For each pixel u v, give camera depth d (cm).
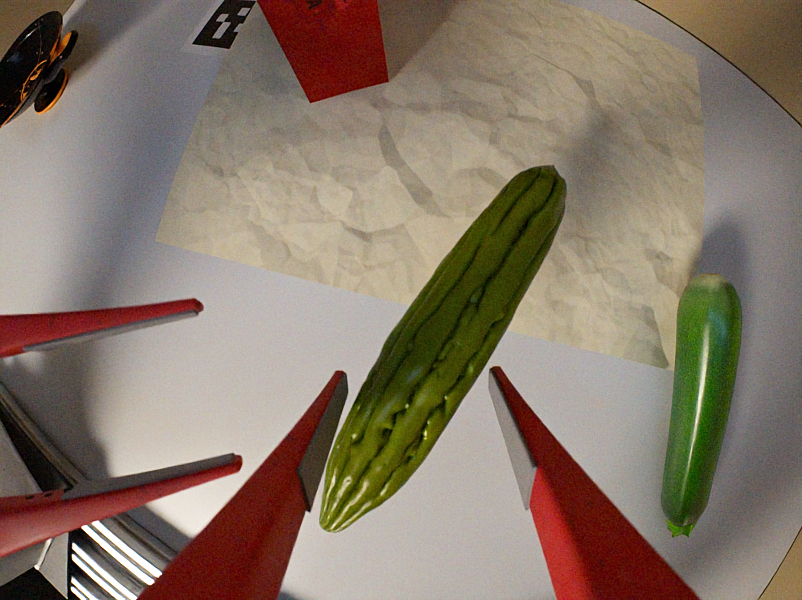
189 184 25.0
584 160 23.5
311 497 8.6
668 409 22.2
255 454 23.7
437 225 23.8
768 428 21.3
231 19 25.9
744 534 20.7
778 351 21.7
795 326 21.6
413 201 24.0
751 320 22.1
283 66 25.1
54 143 26.6
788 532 20.1
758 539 20.5
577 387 22.8
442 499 22.8
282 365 23.9
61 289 25.4
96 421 24.5
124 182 25.5
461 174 23.9
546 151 23.7
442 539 22.6
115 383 24.6
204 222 24.7
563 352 23.0
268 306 24.2
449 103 24.2
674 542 21.4
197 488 23.7
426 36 24.7
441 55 24.5
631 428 22.3
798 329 21.6
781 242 22.2
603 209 23.2
